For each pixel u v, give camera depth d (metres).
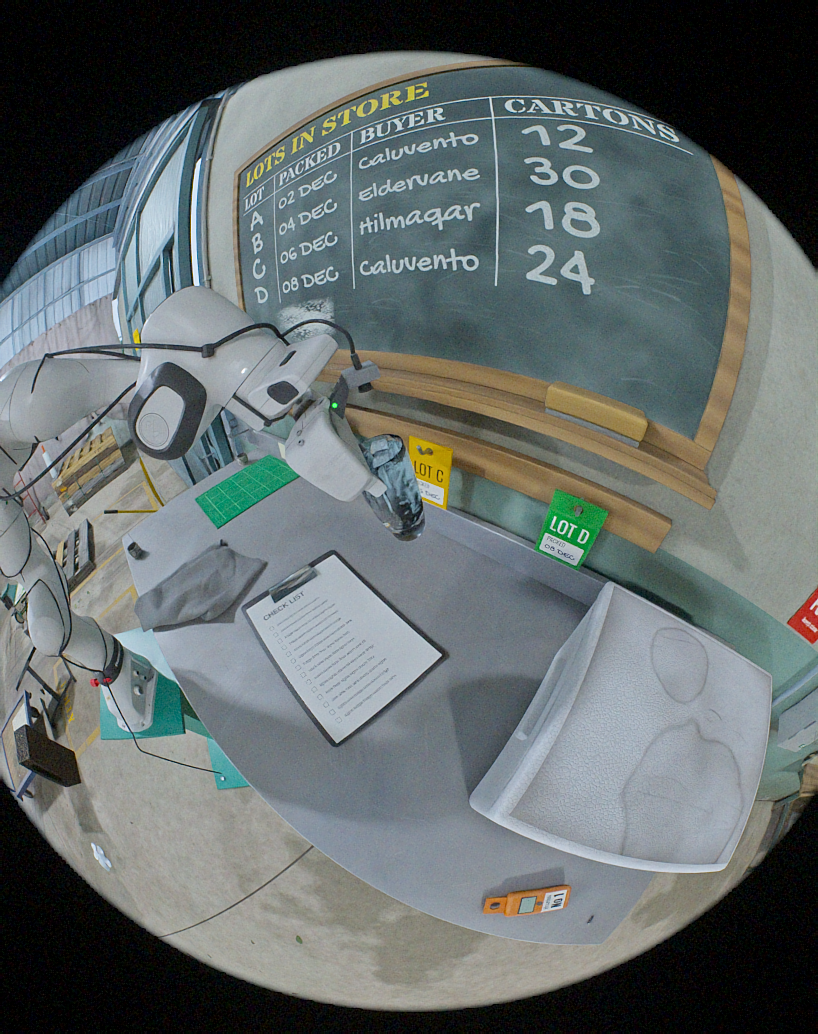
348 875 0.570
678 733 0.168
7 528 0.140
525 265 0.259
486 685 0.412
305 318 0.514
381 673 0.425
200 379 0.205
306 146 0.192
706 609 0.356
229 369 0.210
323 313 0.483
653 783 0.140
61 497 1.970
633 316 0.223
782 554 0.207
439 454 0.494
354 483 0.267
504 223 0.229
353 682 0.412
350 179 0.250
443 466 0.504
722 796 0.087
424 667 0.432
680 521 0.336
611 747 0.180
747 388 0.172
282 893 0.440
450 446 0.512
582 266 0.220
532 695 0.394
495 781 0.234
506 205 0.207
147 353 0.167
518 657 0.443
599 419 0.280
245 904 0.328
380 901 0.479
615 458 0.278
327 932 0.304
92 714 0.784
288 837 0.670
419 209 0.262
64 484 1.973
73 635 0.278
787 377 0.109
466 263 0.297
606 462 0.377
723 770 0.111
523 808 0.155
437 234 0.283
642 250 0.157
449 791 0.296
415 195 0.245
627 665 0.237
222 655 0.430
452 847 0.232
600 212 0.152
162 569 0.563
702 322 0.165
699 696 0.189
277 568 0.580
